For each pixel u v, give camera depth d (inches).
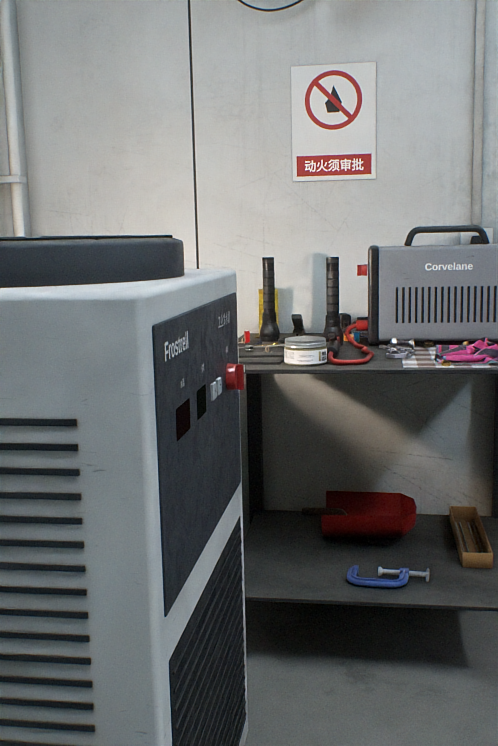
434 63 90.02
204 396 45.58
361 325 84.04
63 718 37.89
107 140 96.81
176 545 39.35
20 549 36.79
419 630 85.58
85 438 35.44
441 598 74.04
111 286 37.61
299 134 93.28
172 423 38.53
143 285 37.80
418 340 82.50
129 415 34.96
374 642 83.29
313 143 93.21
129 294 34.17
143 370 34.64
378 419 97.46
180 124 95.23
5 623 37.52
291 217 95.08
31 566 36.71
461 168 91.40
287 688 75.18
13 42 95.00
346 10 90.47
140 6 93.71
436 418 96.41
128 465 35.35
